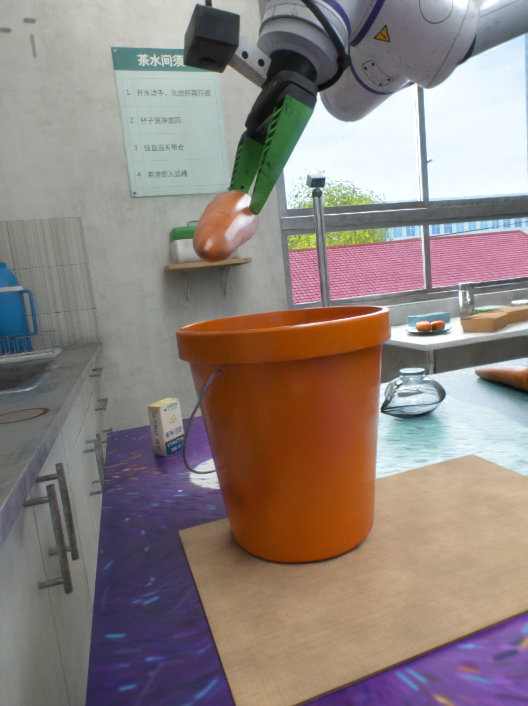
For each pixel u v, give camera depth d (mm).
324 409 495
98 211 2083
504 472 721
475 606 448
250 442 511
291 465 507
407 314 2574
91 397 1782
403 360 2599
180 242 1990
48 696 660
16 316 1889
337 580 507
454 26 542
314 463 508
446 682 374
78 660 888
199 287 2244
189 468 574
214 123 2172
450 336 1953
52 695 680
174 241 1990
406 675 384
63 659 775
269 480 516
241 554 575
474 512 615
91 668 425
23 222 2005
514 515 598
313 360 479
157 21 2063
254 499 532
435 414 1047
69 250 2067
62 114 2001
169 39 2084
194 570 552
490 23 702
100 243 2100
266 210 2292
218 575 537
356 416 518
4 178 1968
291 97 464
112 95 2046
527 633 414
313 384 485
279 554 541
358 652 408
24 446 645
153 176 2125
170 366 2248
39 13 1936
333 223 2490
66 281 2078
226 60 520
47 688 661
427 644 409
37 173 2000
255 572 536
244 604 484
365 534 570
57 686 714
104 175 2073
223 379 504
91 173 2058
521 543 539
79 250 2078
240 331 471
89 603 1095
